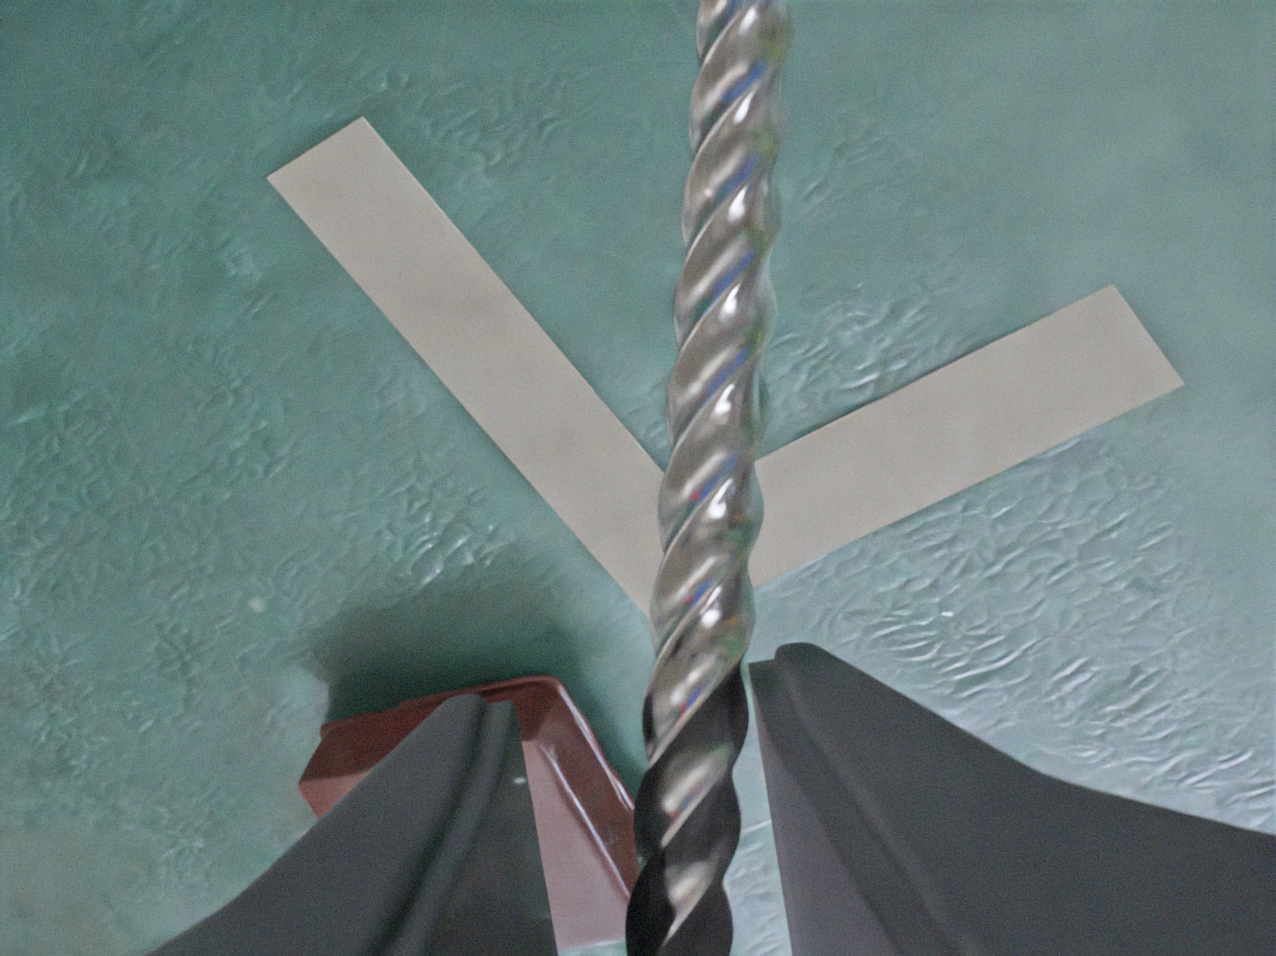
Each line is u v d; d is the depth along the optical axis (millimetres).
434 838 82
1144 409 250
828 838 77
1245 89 229
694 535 98
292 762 300
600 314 256
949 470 258
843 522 264
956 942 63
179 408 273
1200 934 60
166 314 267
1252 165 233
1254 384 246
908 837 73
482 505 273
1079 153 236
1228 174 234
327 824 85
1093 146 235
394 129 249
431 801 86
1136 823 70
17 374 275
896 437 257
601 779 287
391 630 285
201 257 262
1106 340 246
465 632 283
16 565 291
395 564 280
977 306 247
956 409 254
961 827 73
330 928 73
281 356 267
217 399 272
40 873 320
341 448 272
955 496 260
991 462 256
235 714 297
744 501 99
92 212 261
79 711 302
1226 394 247
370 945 71
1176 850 67
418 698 289
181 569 286
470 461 270
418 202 253
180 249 262
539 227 252
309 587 284
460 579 279
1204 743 271
